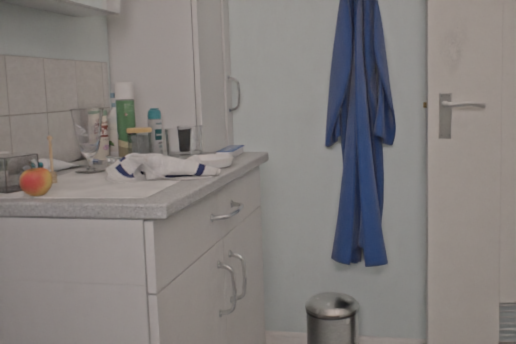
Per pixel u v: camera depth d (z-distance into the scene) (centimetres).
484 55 184.4
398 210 213.6
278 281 225.0
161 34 184.4
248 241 167.5
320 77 213.1
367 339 220.0
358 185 202.6
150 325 105.5
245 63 217.5
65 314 108.2
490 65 184.7
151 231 103.4
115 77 188.8
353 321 200.7
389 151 211.7
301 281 223.3
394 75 208.4
